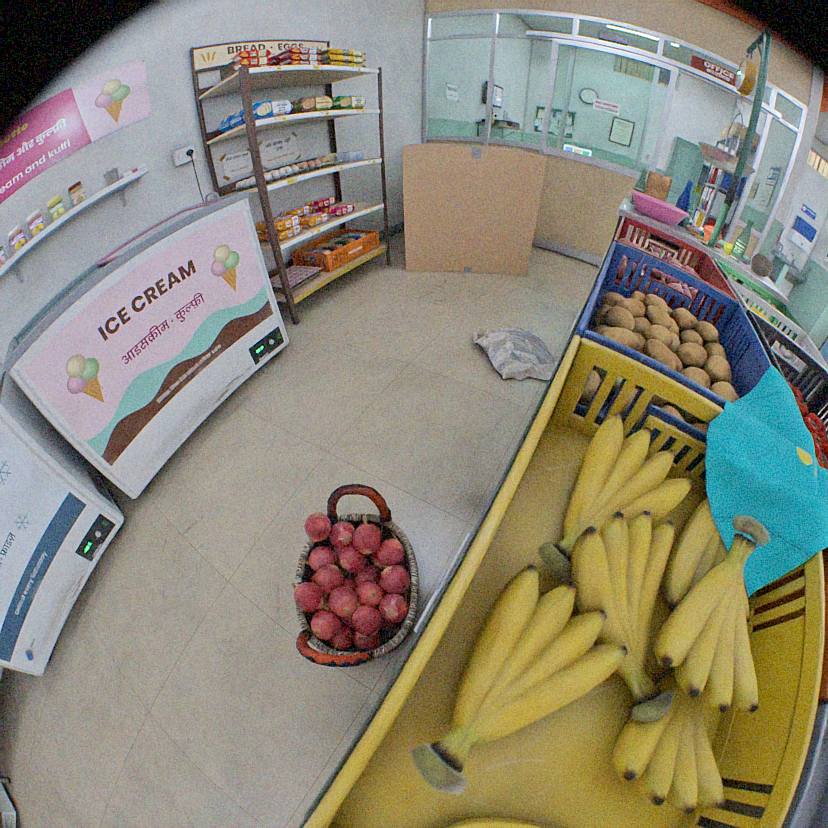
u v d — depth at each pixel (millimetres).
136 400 870
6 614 397
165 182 763
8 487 416
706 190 2065
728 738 194
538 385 1441
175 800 507
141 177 631
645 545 266
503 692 225
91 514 790
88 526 785
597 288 396
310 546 895
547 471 384
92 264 693
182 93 425
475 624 293
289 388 1400
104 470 827
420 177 1480
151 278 700
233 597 909
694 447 331
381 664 842
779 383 329
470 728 204
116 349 707
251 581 942
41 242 372
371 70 834
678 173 2461
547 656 237
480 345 1585
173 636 813
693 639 208
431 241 1883
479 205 1654
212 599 897
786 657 180
